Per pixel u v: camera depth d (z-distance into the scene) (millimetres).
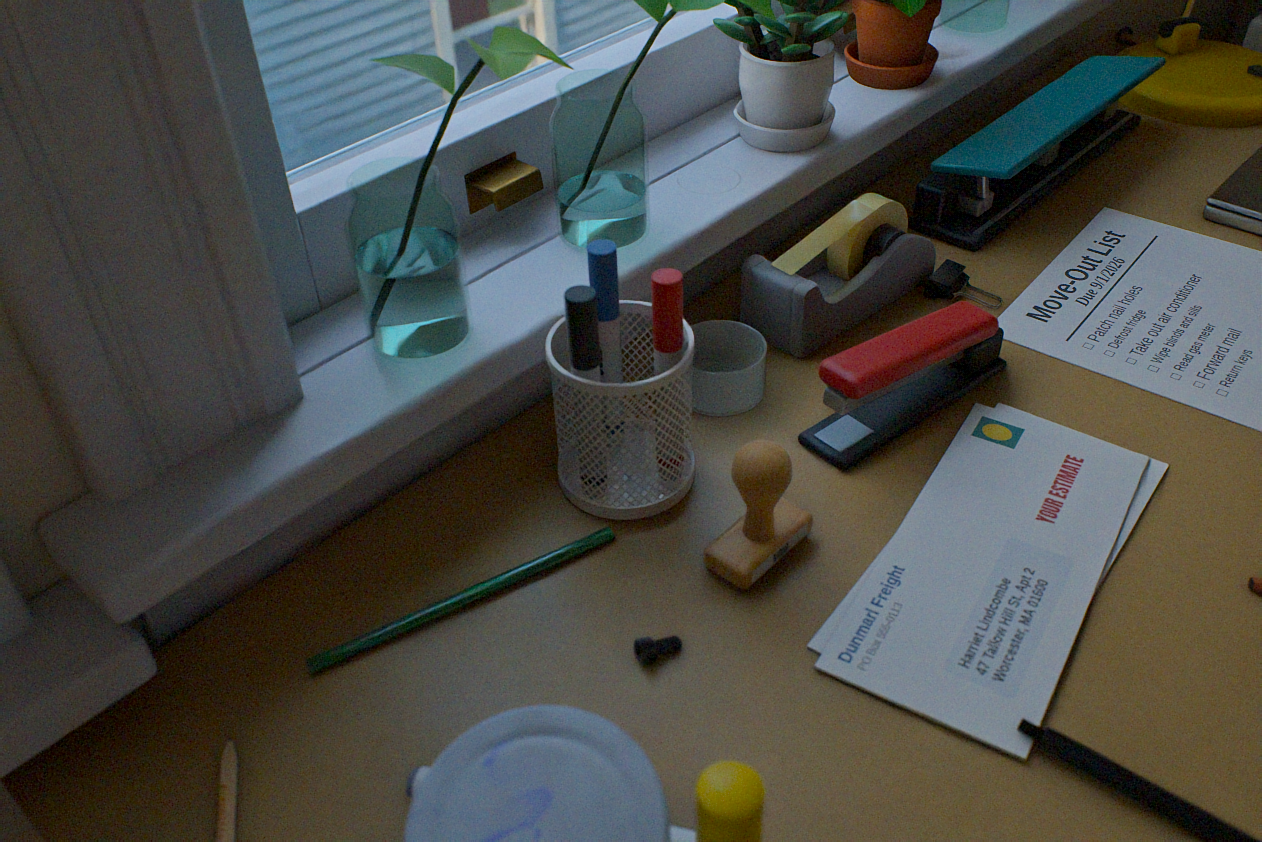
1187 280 822
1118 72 955
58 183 469
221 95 541
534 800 418
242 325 559
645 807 412
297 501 570
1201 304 797
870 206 781
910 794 510
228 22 559
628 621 594
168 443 560
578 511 660
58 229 476
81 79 456
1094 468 666
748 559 602
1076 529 628
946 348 690
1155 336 770
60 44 445
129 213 495
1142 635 575
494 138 723
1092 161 971
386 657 582
